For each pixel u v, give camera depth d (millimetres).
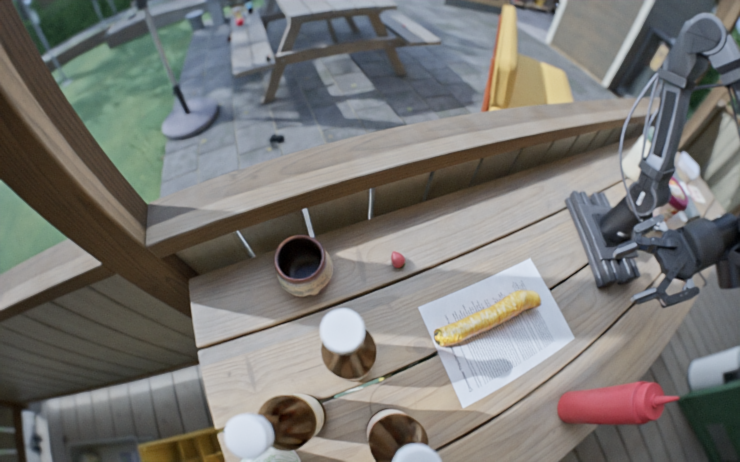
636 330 410
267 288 434
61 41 3633
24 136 137
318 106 2071
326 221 543
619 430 948
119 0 3861
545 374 377
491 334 412
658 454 832
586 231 493
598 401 268
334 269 459
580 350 395
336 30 2974
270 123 1949
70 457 604
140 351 685
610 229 448
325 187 409
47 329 392
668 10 1874
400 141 465
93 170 244
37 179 173
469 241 499
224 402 336
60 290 301
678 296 254
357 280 451
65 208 219
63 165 188
